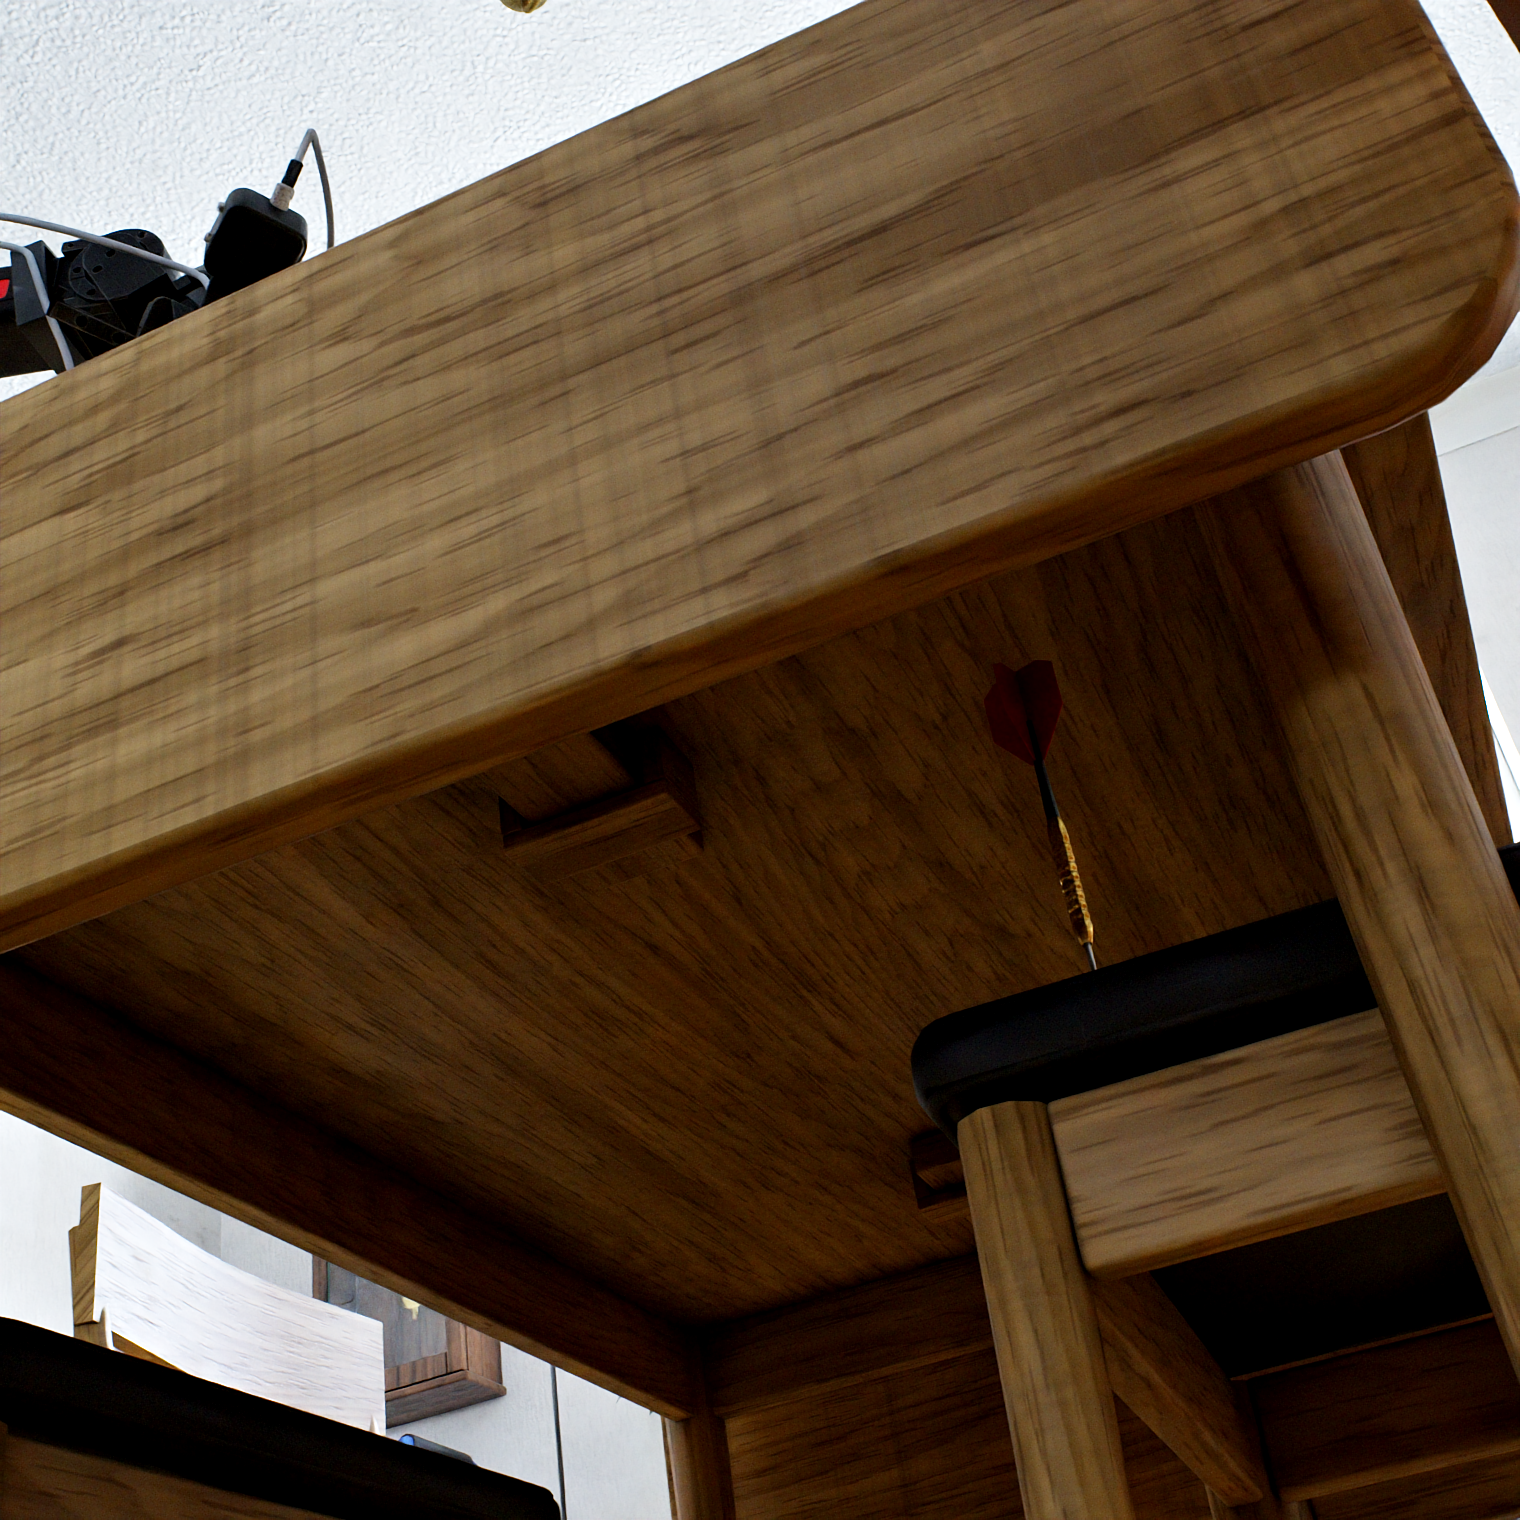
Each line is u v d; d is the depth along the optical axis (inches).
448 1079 48.02
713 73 24.86
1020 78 22.55
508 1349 128.66
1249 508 23.25
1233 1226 22.19
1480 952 19.54
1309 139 20.35
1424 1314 34.75
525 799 36.38
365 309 25.36
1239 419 18.98
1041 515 19.54
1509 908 19.99
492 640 21.53
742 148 23.91
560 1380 126.09
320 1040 45.37
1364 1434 34.61
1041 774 28.29
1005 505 19.59
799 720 37.51
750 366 22.01
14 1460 28.06
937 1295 63.93
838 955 45.67
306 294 26.03
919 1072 24.29
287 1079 46.75
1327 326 19.09
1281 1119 22.58
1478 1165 18.62
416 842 39.05
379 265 25.70
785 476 20.98
